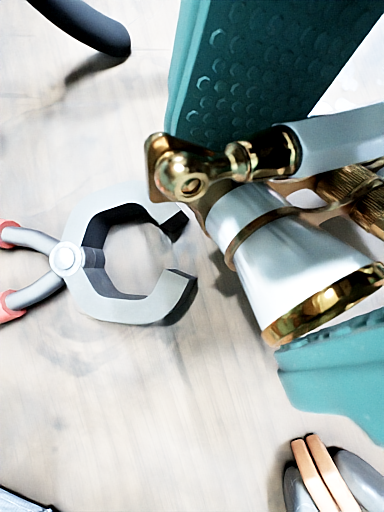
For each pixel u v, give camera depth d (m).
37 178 0.149
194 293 0.128
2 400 0.147
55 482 0.137
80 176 0.144
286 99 0.058
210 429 0.123
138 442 0.130
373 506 0.088
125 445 0.131
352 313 0.114
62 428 0.138
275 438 0.117
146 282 0.133
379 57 0.117
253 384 0.121
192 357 0.127
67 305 0.141
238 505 0.119
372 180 0.059
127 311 0.112
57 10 0.115
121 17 0.145
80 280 0.117
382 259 0.113
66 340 0.140
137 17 0.143
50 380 0.141
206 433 0.124
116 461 0.131
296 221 0.051
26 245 0.132
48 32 0.154
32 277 0.146
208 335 0.126
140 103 0.139
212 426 0.123
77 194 0.143
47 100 0.152
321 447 0.102
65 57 0.151
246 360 0.122
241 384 0.122
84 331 0.138
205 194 0.056
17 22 0.159
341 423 0.112
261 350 0.121
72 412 0.138
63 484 0.137
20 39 0.158
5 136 0.156
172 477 0.125
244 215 0.054
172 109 0.056
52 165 0.148
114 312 0.113
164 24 0.140
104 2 0.148
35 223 0.148
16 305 0.130
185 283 0.108
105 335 0.136
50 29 0.154
